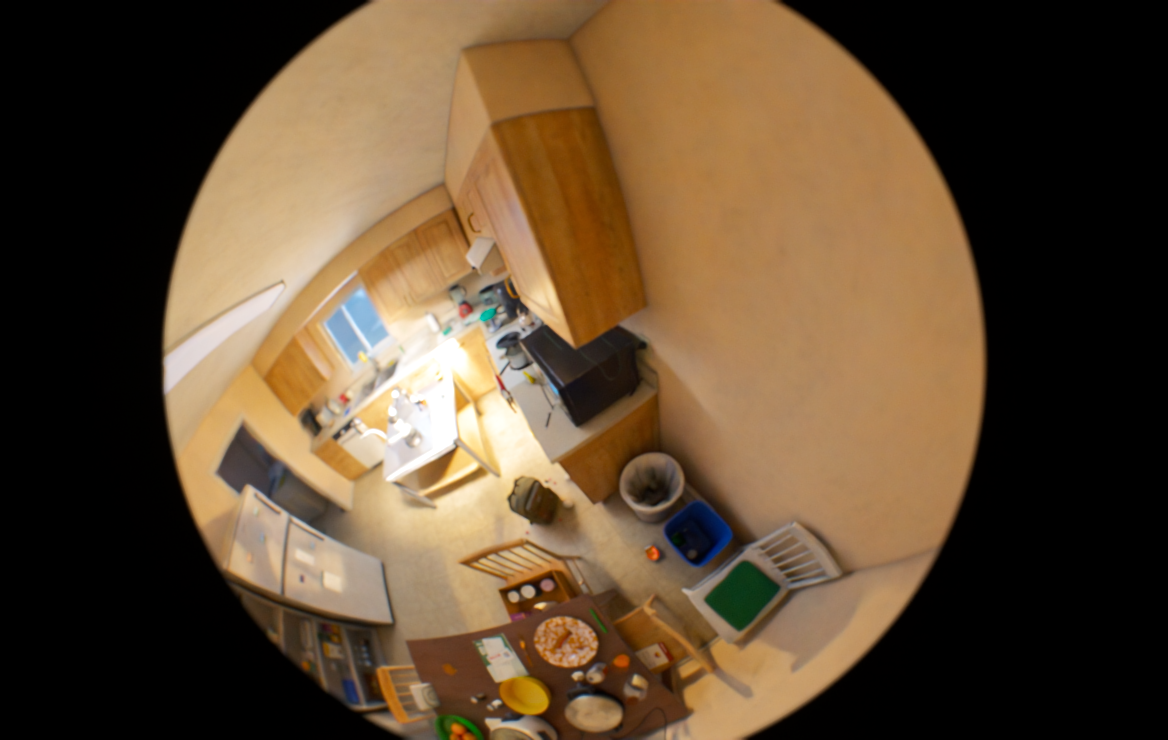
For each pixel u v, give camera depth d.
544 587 0.889
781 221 0.305
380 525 1.818
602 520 1.575
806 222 0.254
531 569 1.033
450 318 2.860
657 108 0.339
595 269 0.755
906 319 0.119
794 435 0.506
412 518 1.872
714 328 0.669
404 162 0.809
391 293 2.084
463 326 2.539
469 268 2.427
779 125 0.166
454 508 1.914
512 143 0.450
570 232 0.658
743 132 0.238
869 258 0.161
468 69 0.255
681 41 0.138
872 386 0.228
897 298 0.129
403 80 0.213
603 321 0.867
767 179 0.273
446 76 0.296
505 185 0.558
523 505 1.448
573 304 0.779
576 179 0.580
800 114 0.115
